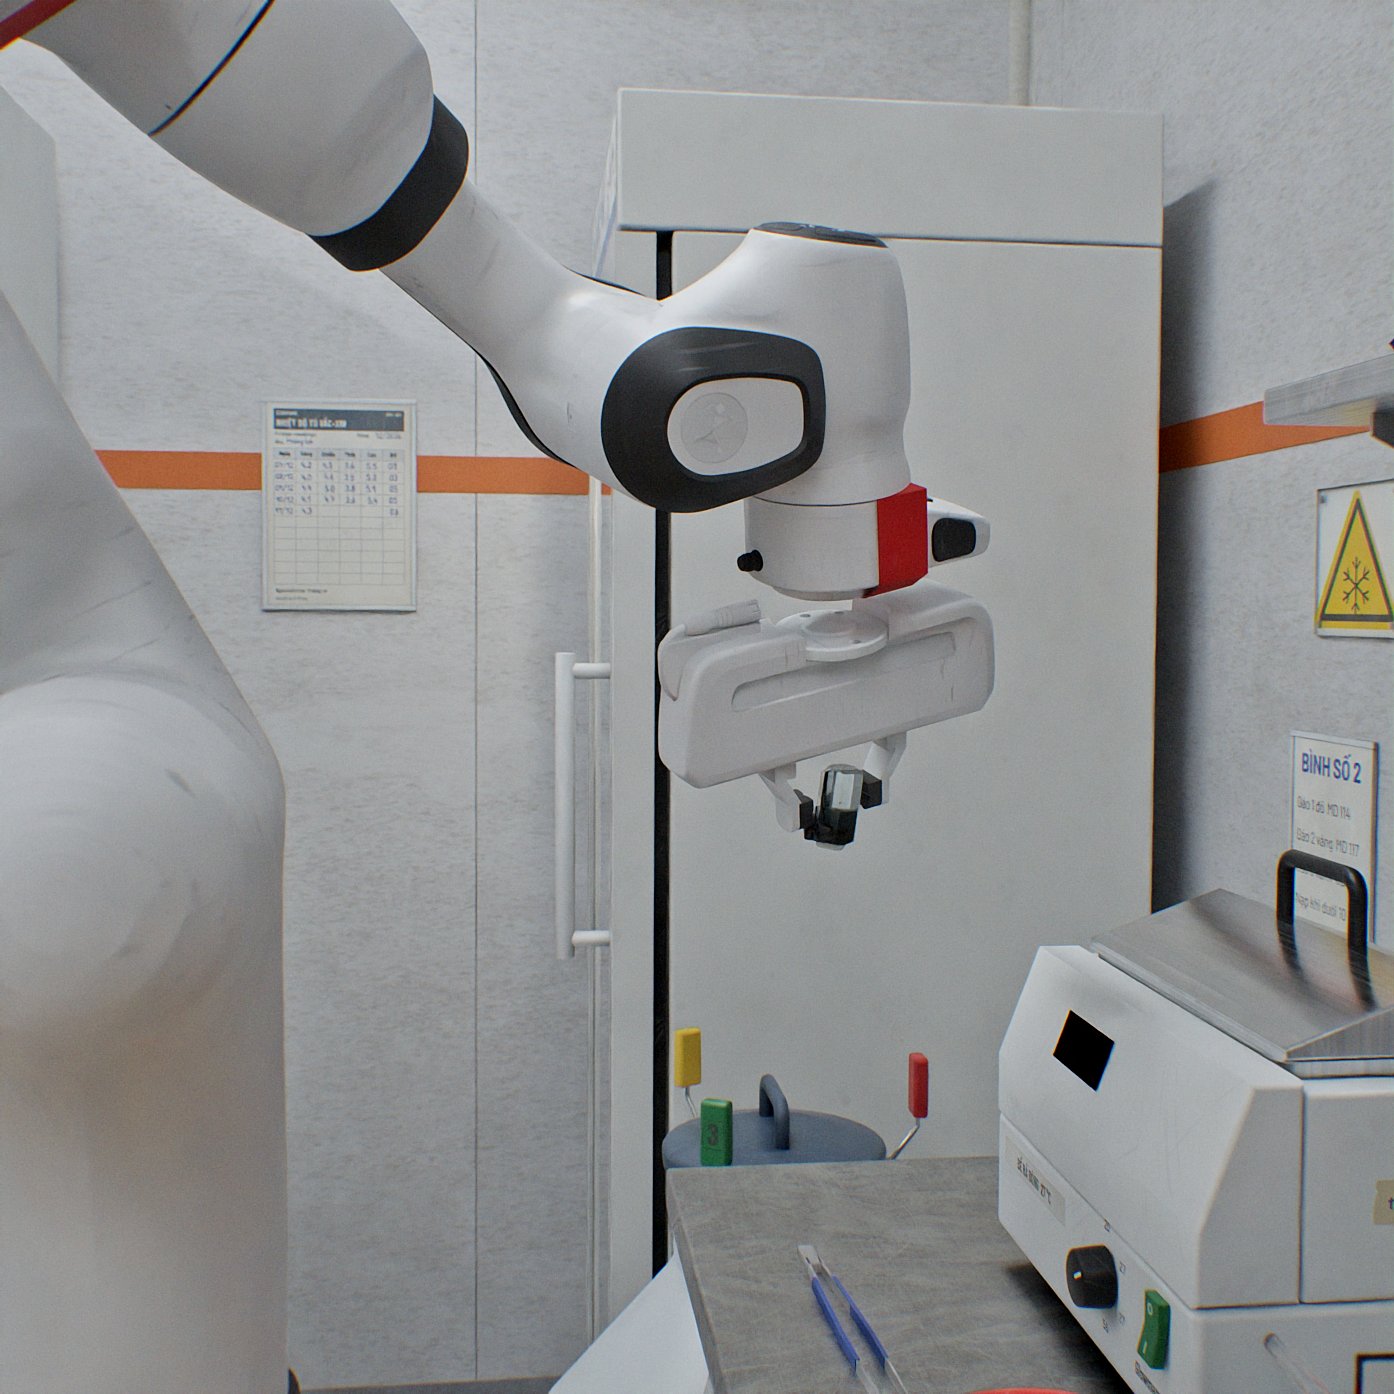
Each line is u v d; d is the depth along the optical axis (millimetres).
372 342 2447
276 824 498
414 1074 2500
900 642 901
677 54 2486
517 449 2480
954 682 929
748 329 780
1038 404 1851
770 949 1838
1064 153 1843
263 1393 541
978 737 1858
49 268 2279
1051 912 1878
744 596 1818
